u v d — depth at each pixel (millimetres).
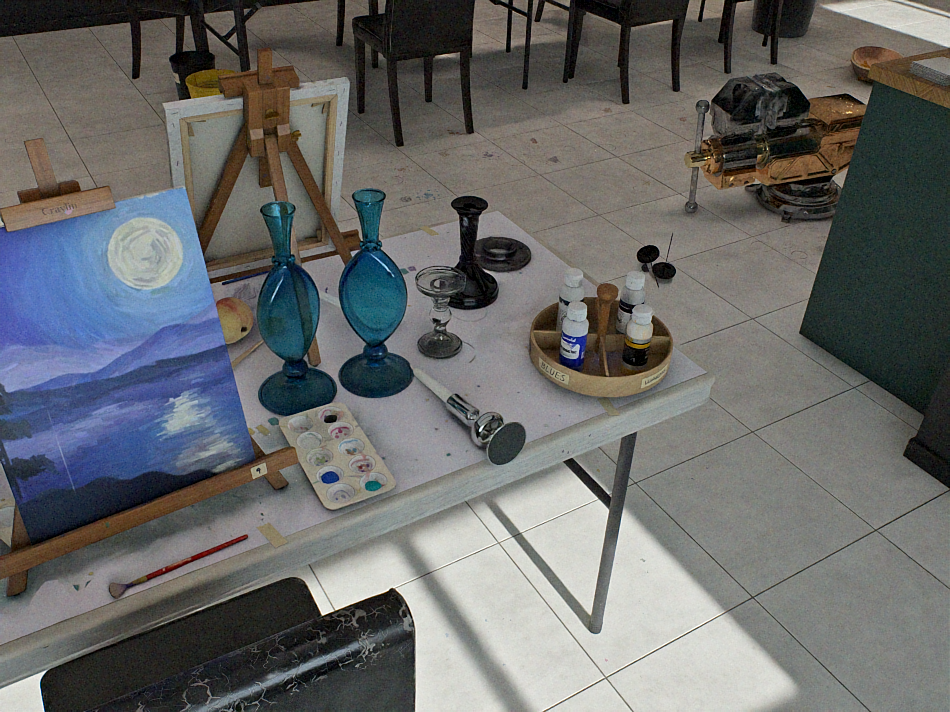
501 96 4832
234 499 1323
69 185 1087
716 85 5078
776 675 1958
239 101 1420
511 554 2215
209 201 1575
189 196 1524
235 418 1252
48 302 1087
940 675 1970
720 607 2103
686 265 3405
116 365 1148
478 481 1405
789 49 5672
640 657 1985
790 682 1944
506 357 1633
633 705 1888
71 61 5080
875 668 1980
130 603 1167
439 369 1598
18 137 4194
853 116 3560
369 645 884
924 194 2501
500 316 1743
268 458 1275
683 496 2397
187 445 1223
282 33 5628
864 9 6513
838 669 1975
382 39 4049
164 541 1253
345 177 3947
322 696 890
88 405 1141
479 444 1411
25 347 1085
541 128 4478
